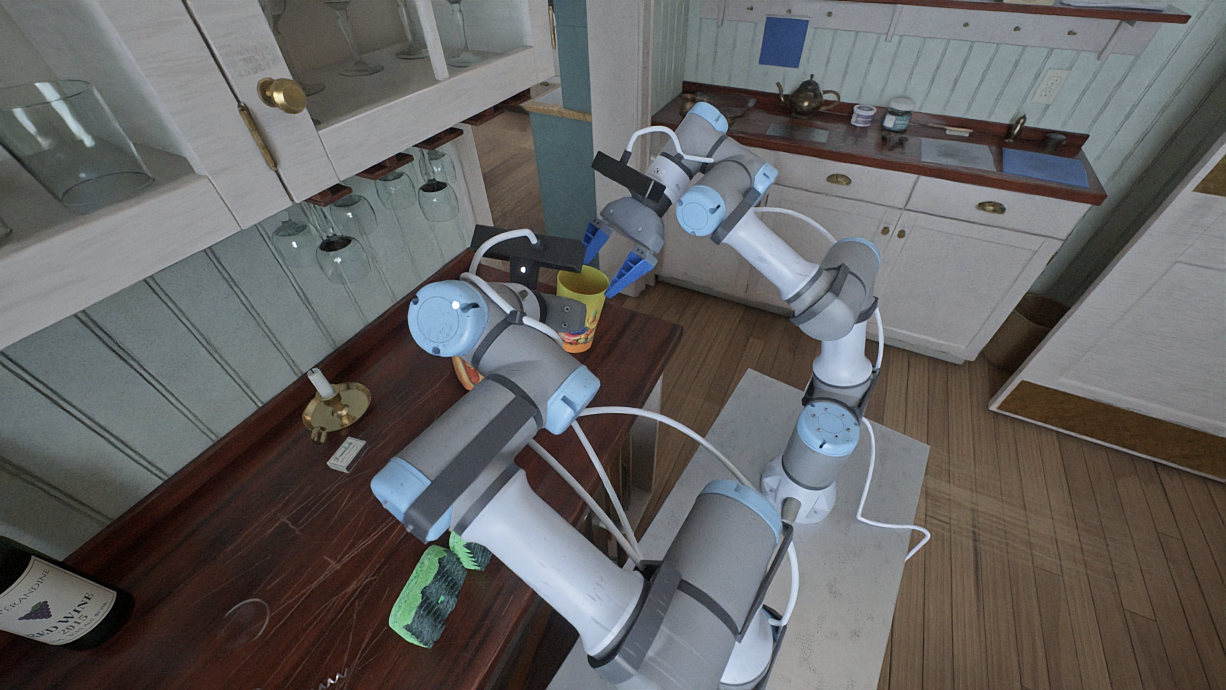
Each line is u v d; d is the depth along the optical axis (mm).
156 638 630
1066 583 1526
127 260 382
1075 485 1774
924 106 1934
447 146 1050
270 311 823
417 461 314
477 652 617
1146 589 1512
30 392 585
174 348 709
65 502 650
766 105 2145
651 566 386
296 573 689
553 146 2373
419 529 302
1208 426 1667
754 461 895
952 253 1853
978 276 1866
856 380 745
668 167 674
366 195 923
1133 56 1596
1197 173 1279
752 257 614
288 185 477
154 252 396
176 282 687
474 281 397
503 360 381
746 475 874
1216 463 1733
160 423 723
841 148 1791
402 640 627
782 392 1016
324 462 822
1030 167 1661
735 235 607
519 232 451
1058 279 2124
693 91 2277
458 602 660
